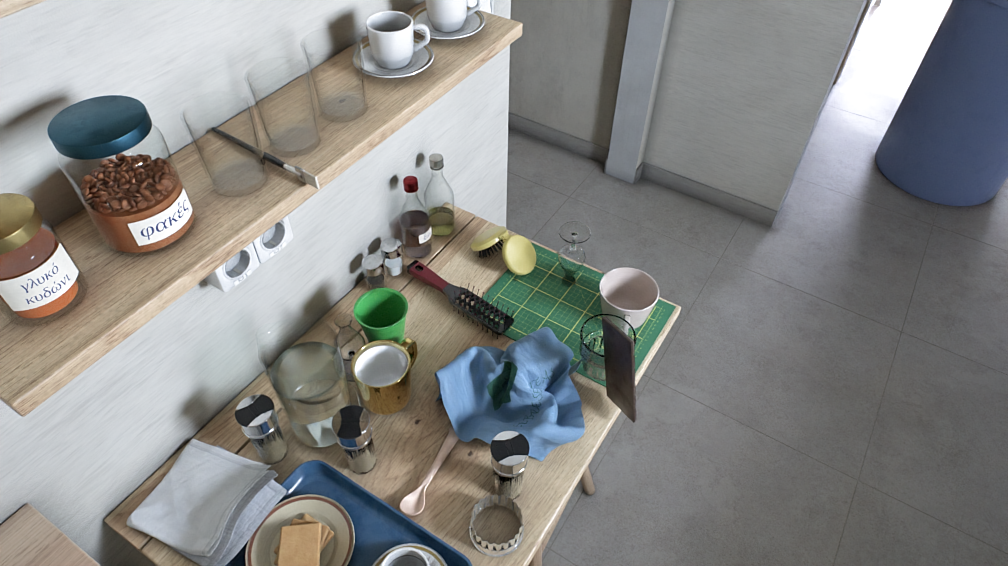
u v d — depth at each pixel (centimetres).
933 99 239.9
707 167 246.7
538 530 92.3
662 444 185.2
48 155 66.2
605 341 99.5
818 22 195.8
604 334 98.9
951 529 170.1
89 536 91.5
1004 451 185.4
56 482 83.1
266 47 83.7
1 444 74.6
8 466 76.5
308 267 108.8
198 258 66.6
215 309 94.6
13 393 55.6
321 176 76.2
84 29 64.3
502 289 122.1
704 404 194.3
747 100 222.3
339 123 82.8
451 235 131.9
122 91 70.1
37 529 78.1
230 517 88.6
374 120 83.3
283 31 85.0
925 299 223.5
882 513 172.7
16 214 55.8
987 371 203.9
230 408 104.5
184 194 66.9
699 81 227.4
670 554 164.7
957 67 228.7
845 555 165.2
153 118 74.4
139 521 90.2
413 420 103.6
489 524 92.7
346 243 115.1
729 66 218.5
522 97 273.8
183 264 66.0
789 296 223.5
